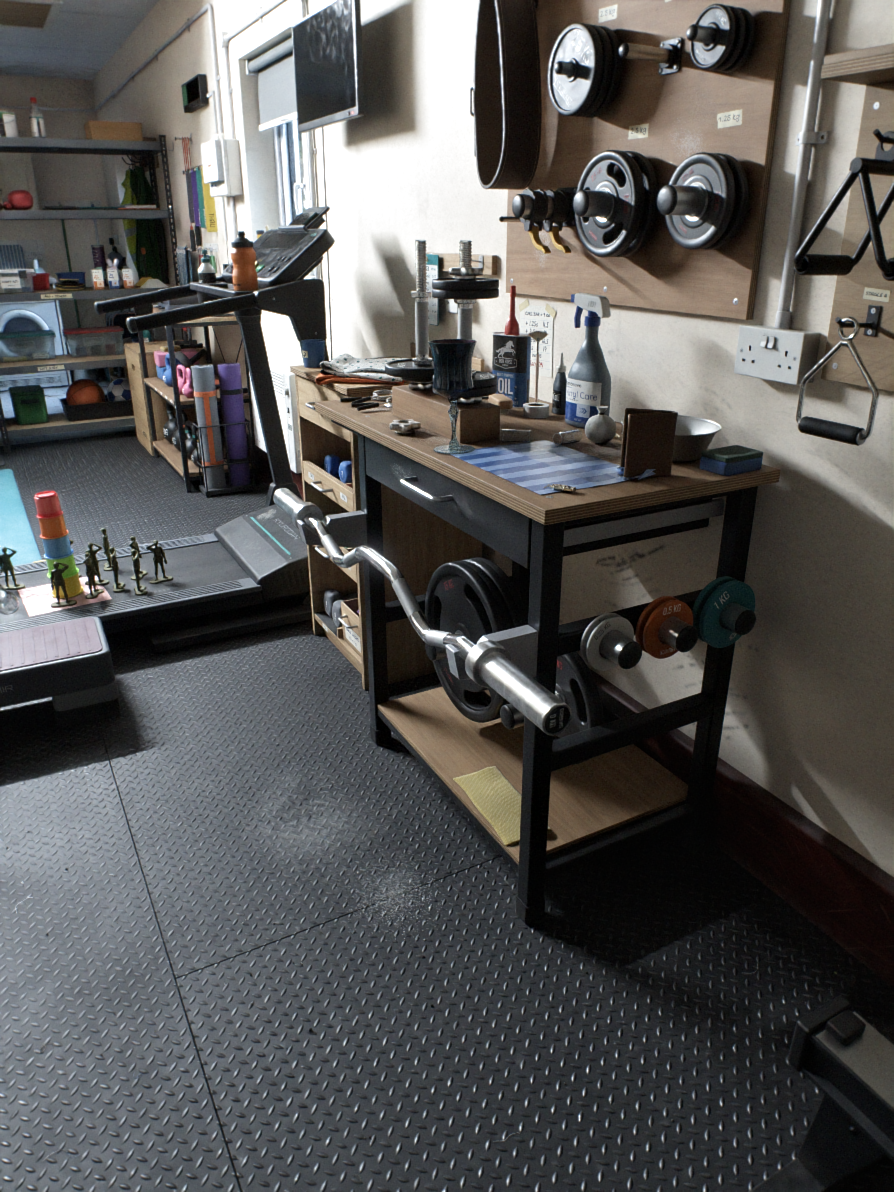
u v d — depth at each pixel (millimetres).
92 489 4432
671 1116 1280
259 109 3828
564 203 1863
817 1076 1113
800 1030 1112
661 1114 1284
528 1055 1380
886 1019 1437
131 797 2015
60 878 1758
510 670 1247
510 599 1833
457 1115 1284
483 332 2360
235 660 2662
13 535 3738
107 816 1948
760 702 1701
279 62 3521
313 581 2754
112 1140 1242
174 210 5342
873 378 1326
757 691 1703
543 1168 1208
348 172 2939
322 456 2618
